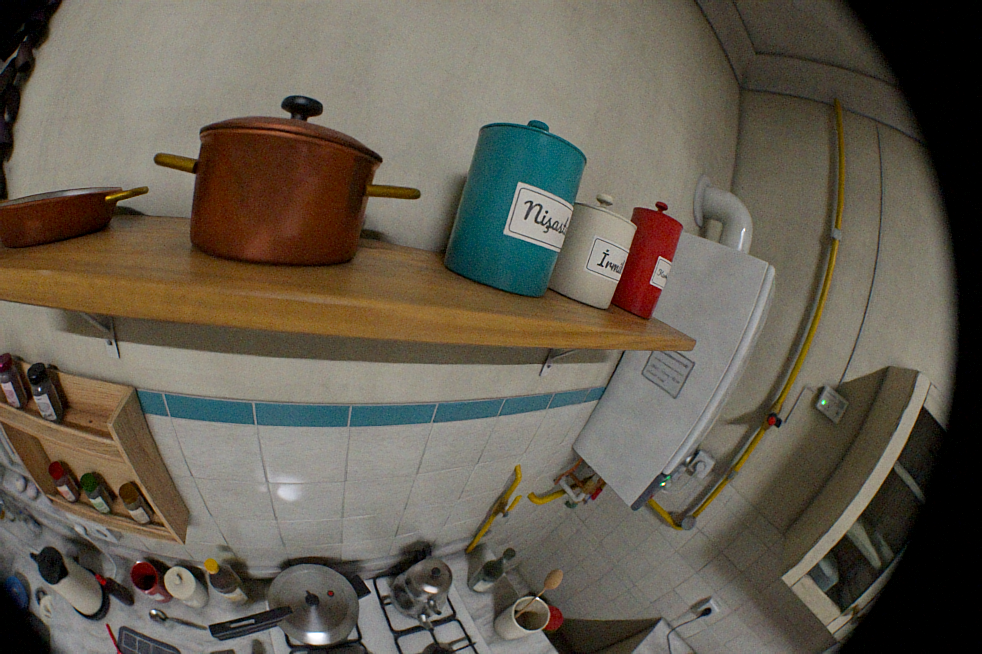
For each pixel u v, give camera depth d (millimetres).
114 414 203
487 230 237
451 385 492
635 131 421
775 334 570
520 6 252
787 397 497
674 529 761
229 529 434
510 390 562
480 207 237
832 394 320
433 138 313
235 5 139
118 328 229
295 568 498
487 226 236
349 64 236
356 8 200
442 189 346
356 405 429
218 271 121
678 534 736
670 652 405
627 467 627
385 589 647
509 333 185
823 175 315
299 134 122
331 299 132
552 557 1286
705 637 363
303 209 145
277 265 154
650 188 498
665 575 702
